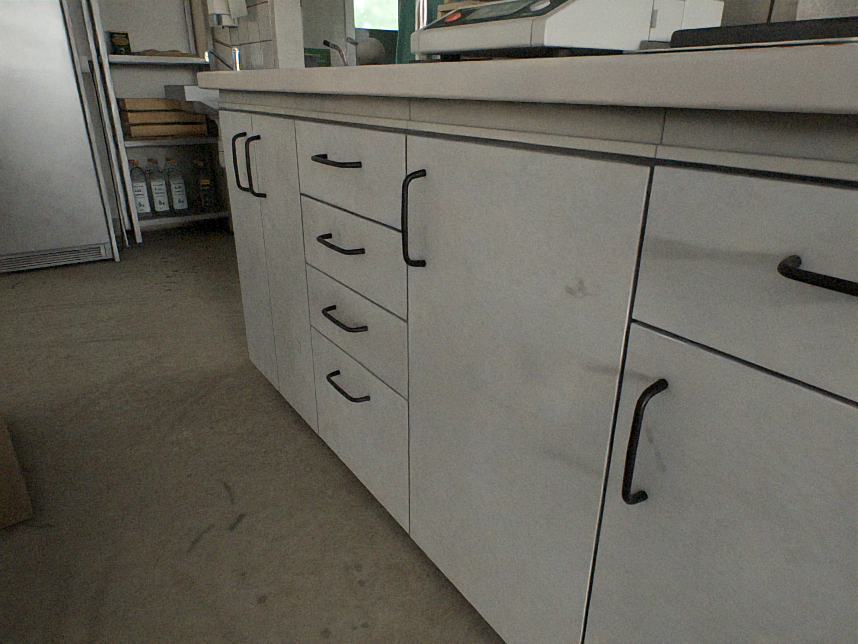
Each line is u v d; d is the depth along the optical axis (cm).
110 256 307.1
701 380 50.8
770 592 49.7
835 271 40.5
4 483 120.6
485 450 81.0
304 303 127.4
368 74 77.8
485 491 83.2
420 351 90.1
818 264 41.3
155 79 345.3
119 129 308.4
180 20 343.1
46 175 275.3
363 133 90.4
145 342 211.5
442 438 90.1
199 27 338.2
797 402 44.5
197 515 127.3
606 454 62.1
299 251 123.3
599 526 65.9
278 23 249.8
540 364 67.8
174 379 185.4
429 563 115.1
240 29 284.4
